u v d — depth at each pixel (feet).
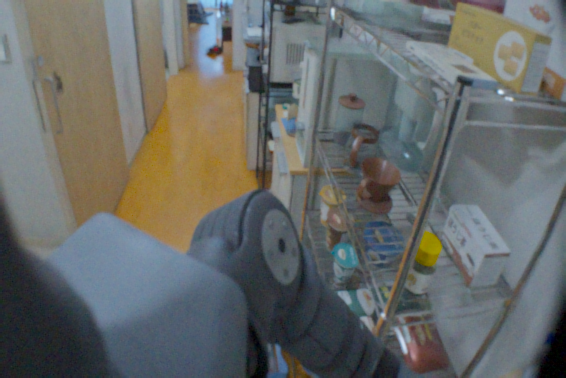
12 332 0.182
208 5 31.196
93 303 0.517
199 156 9.614
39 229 6.225
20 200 5.878
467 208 2.086
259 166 9.145
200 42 20.473
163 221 7.318
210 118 11.721
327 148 3.949
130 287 0.551
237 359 0.484
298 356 0.991
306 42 3.755
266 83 6.082
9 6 4.310
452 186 2.700
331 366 0.993
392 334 3.293
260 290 0.712
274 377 4.035
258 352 0.688
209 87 14.206
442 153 1.241
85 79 5.845
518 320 1.858
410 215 2.396
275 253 0.811
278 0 5.492
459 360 2.463
